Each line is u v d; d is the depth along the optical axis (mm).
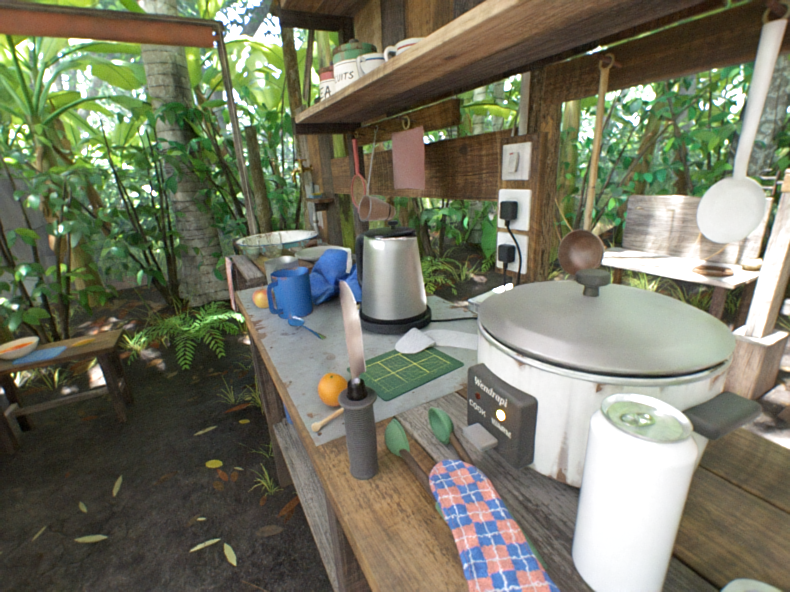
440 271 3766
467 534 336
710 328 364
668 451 246
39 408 1816
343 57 904
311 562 1144
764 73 352
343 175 1669
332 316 945
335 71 936
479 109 3778
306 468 1120
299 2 1011
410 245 781
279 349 785
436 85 753
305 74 2026
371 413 419
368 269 815
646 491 254
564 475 384
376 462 442
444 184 1041
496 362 416
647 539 266
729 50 396
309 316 957
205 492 1433
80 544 1259
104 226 2826
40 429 1897
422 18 859
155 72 2700
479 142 890
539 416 380
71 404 2097
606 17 448
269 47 5241
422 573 333
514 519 356
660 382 323
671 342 340
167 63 2701
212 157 3125
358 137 1219
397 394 592
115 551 1226
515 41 512
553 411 368
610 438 265
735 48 391
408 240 771
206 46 1918
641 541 267
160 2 2599
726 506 373
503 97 4184
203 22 1889
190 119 2667
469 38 486
